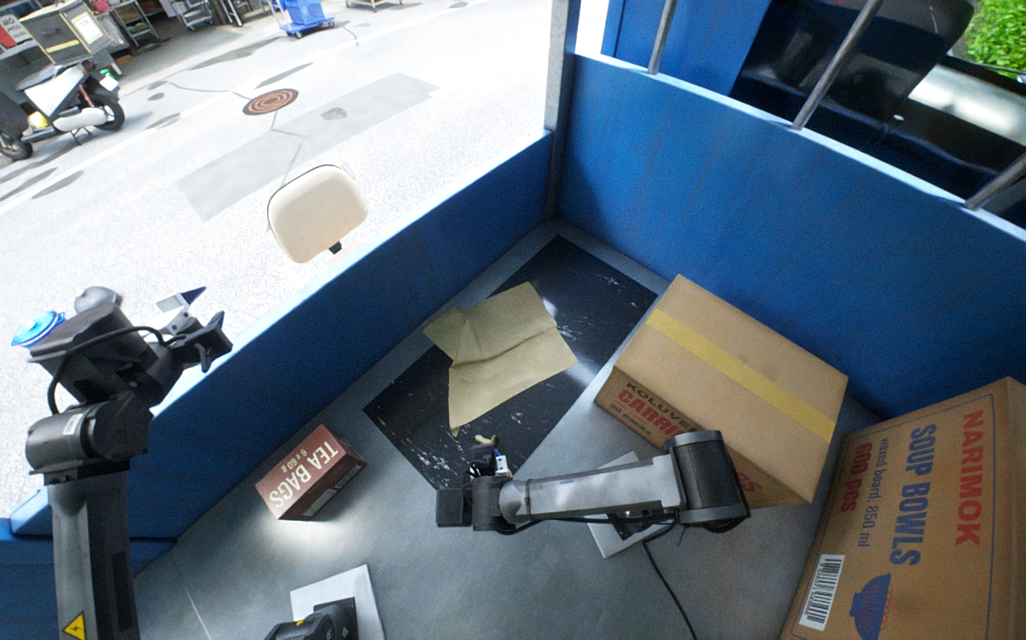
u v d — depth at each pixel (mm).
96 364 263
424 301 873
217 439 590
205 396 523
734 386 603
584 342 884
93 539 225
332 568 619
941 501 423
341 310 668
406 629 565
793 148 564
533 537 649
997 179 395
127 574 238
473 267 960
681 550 623
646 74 666
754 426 561
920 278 532
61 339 246
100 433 243
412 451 745
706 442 320
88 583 215
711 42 620
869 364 694
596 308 940
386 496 696
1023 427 381
